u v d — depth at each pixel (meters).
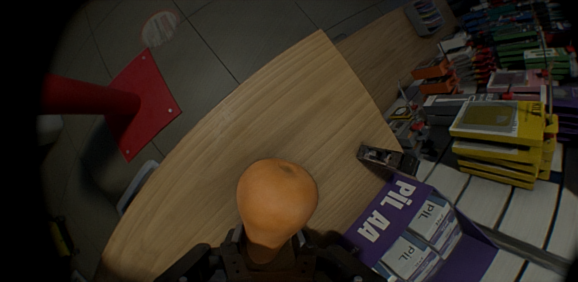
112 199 0.691
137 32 0.647
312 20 1.031
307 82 0.184
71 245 0.416
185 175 0.152
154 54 0.728
